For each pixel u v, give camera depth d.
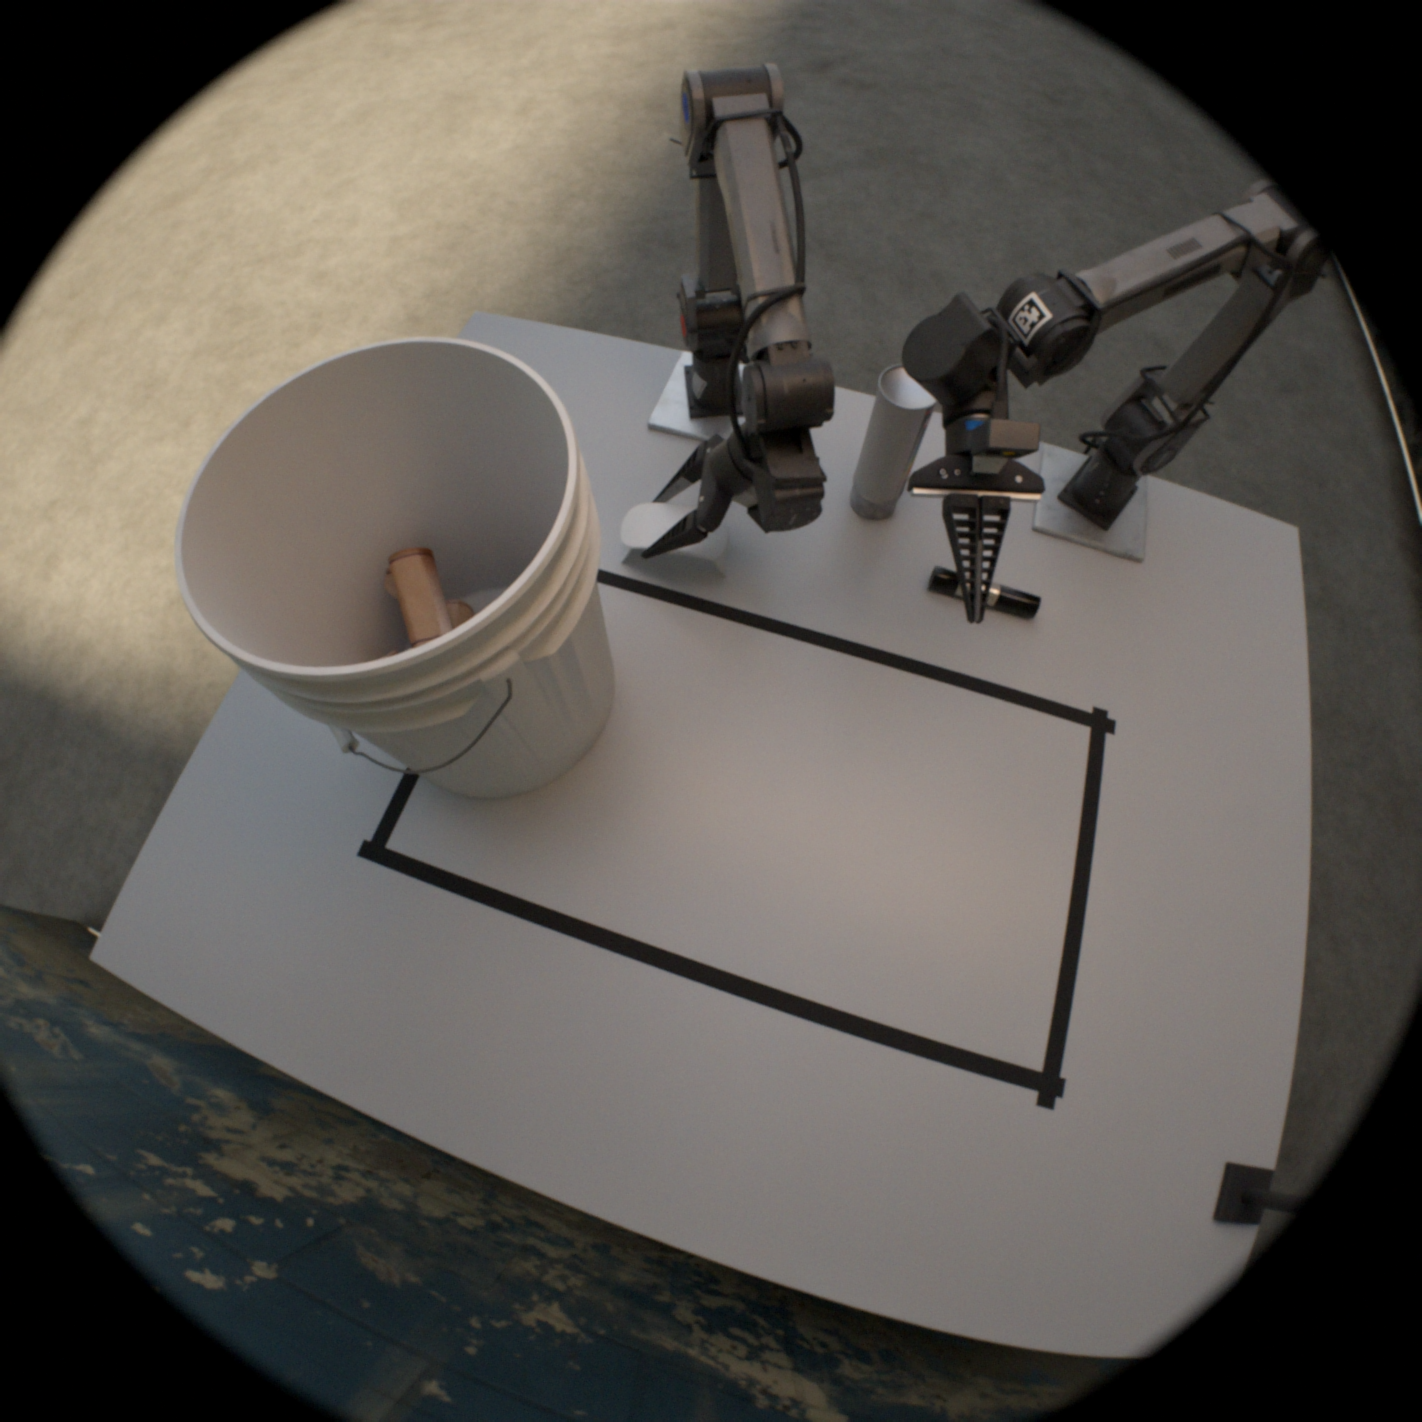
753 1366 0.766
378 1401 0.466
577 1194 0.601
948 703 0.779
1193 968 0.661
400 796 0.749
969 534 0.592
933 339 0.536
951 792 0.740
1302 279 0.511
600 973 0.677
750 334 0.580
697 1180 0.605
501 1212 0.999
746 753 0.761
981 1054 0.639
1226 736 0.756
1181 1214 0.571
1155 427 0.729
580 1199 0.599
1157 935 0.676
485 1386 0.556
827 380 0.564
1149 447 0.729
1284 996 0.644
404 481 0.654
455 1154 0.614
